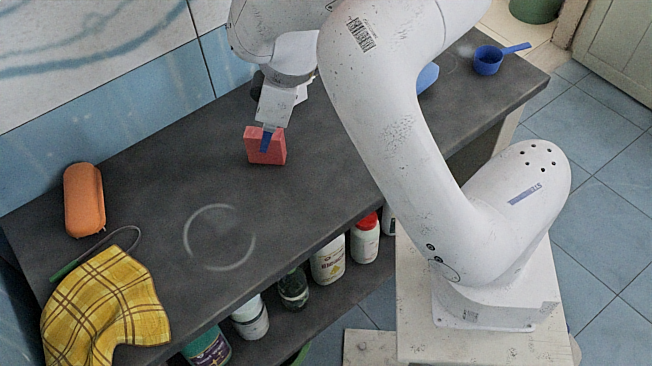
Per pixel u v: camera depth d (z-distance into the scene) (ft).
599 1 6.013
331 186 2.781
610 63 6.319
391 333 4.790
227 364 3.757
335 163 2.867
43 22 2.247
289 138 2.982
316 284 4.082
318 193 2.759
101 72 2.579
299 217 2.679
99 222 2.593
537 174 1.544
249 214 2.701
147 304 2.376
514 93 3.113
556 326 2.214
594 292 4.983
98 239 2.651
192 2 2.648
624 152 5.907
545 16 7.101
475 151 3.857
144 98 2.849
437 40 1.326
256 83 2.369
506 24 7.231
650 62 5.898
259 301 3.476
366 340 4.762
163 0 2.538
